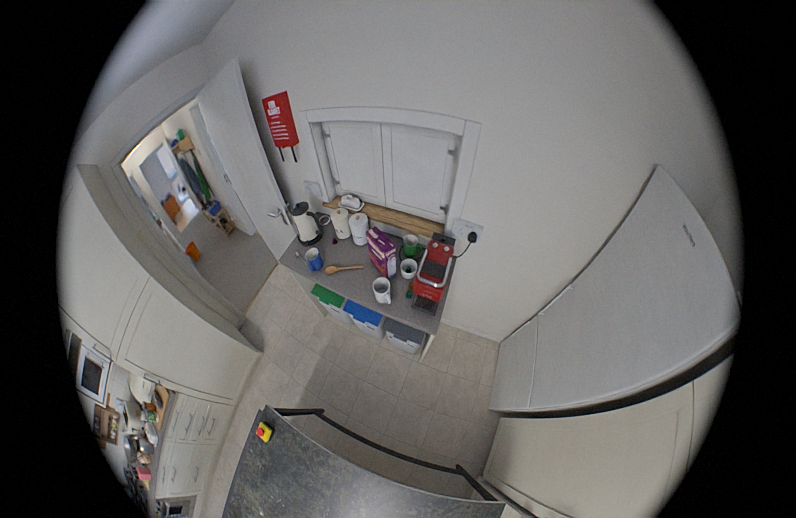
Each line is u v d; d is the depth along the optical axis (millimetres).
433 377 1529
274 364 1527
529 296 1082
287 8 340
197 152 1395
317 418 1295
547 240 762
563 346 717
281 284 2036
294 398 1371
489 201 780
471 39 363
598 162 413
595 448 281
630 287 367
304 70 591
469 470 1034
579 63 241
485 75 437
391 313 919
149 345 398
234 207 2056
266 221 1453
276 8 329
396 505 471
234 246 2390
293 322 1789
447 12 317
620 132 286
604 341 444
